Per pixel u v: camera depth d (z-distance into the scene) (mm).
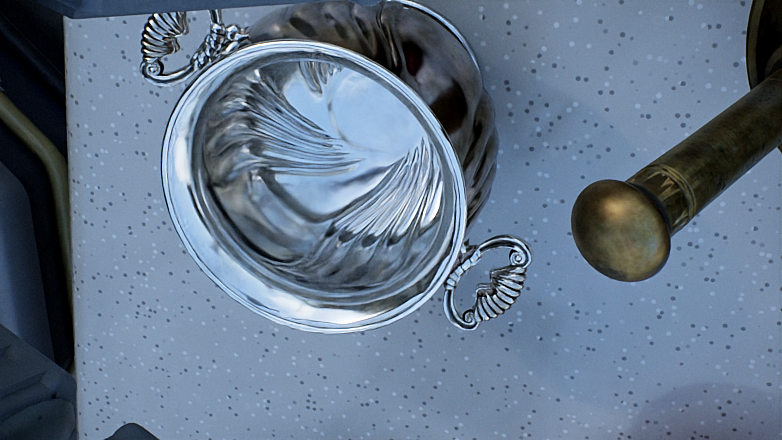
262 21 341
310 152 396
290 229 392
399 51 322
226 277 347
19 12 1007
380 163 396
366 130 393
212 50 341
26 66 963
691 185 224
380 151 394
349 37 321
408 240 388
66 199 920
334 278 373
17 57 961
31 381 111
